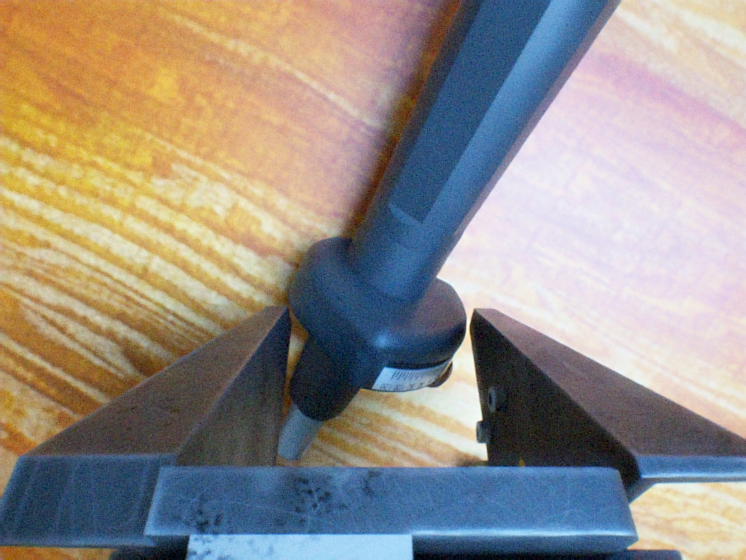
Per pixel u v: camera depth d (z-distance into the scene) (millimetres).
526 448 106
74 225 185
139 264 187
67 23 177
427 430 197
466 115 127
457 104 127
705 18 180
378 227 144
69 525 58
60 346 191
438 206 136
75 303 189
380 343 131
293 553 53
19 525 58
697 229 189
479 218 188
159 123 181
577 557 63
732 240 190
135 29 177
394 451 198
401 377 139
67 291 188
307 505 55
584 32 118
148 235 186
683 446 68
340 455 198
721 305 193
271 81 180
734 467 64
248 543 53
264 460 120
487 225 188
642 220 189
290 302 154
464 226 148
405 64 180
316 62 180
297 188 185
